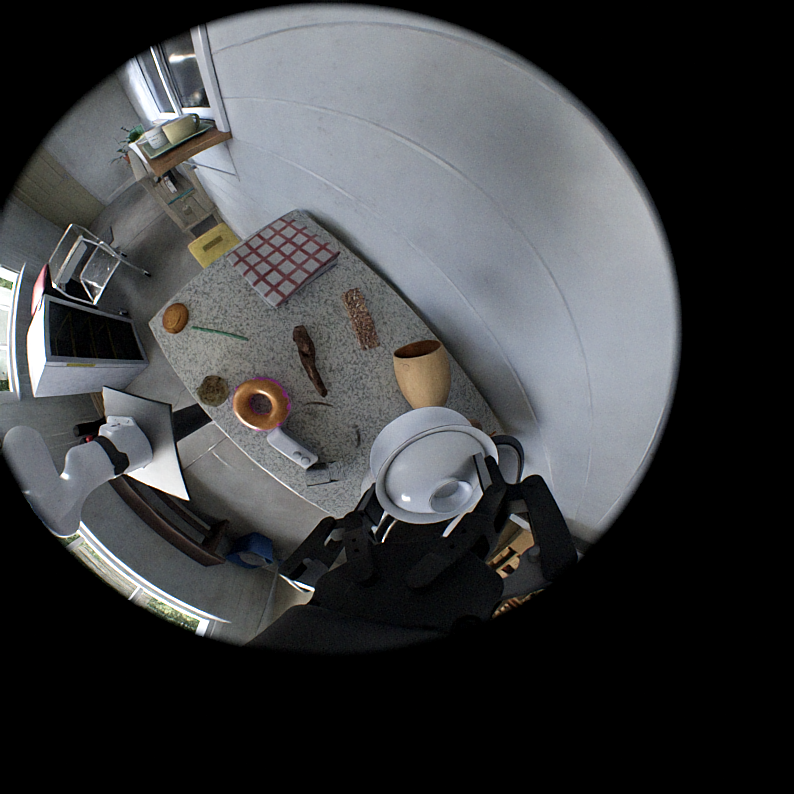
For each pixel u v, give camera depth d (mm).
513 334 204
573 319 104
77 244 413
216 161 481
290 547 867
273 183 389
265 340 327
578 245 64
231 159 393
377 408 324
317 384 306
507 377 263
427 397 253
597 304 67
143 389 1021
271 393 278
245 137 269
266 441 295
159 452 312
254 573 558
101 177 802
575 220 53
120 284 1129
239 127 241
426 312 363
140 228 1242
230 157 384
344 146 181
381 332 349
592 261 57
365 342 322
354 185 240
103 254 791
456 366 352
